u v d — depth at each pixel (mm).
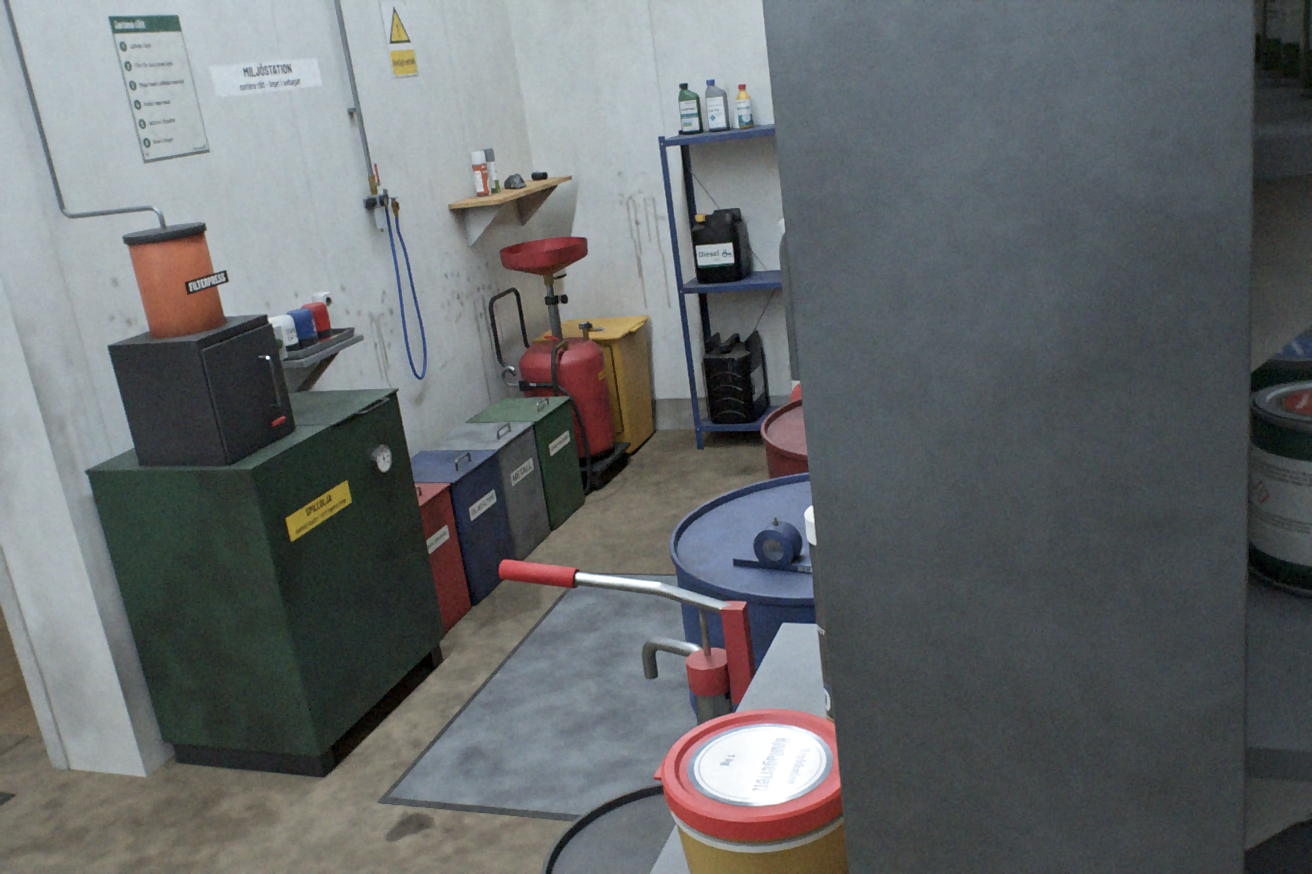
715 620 1973
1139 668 457
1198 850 473
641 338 6048
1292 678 753
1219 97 388
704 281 5724
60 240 3379
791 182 443
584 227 6125
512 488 4801
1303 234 701
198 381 3203
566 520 5247
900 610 483
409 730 3696
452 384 5341
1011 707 480
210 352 3194
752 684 1075
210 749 3623
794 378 2140
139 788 3579
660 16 5659
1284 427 827
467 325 5473
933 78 415
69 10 3423
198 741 3600
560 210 6140
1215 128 391
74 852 3303
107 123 3544
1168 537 438
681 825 730
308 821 3298
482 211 5409
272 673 3409
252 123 4138
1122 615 453
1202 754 460
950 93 415
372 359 4775
